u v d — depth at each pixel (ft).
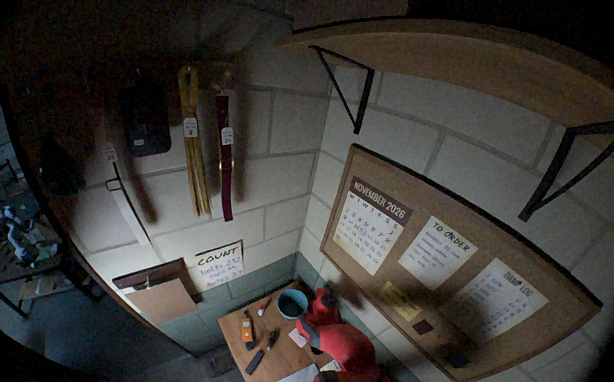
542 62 0.233
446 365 1.293
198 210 1.619
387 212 1.780
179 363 3.518
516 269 0.827
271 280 3.654
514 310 0.801
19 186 3.533
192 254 2.072
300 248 3.582
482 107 0.924
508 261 0.883
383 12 0.610
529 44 0.232
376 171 1.795
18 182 3.514
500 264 0.933
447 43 0.492
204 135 1.495
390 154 1.668
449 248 1.292
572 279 0.453
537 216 0.721
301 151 2.309
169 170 1.450
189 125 1.193
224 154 1.519
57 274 3.137
